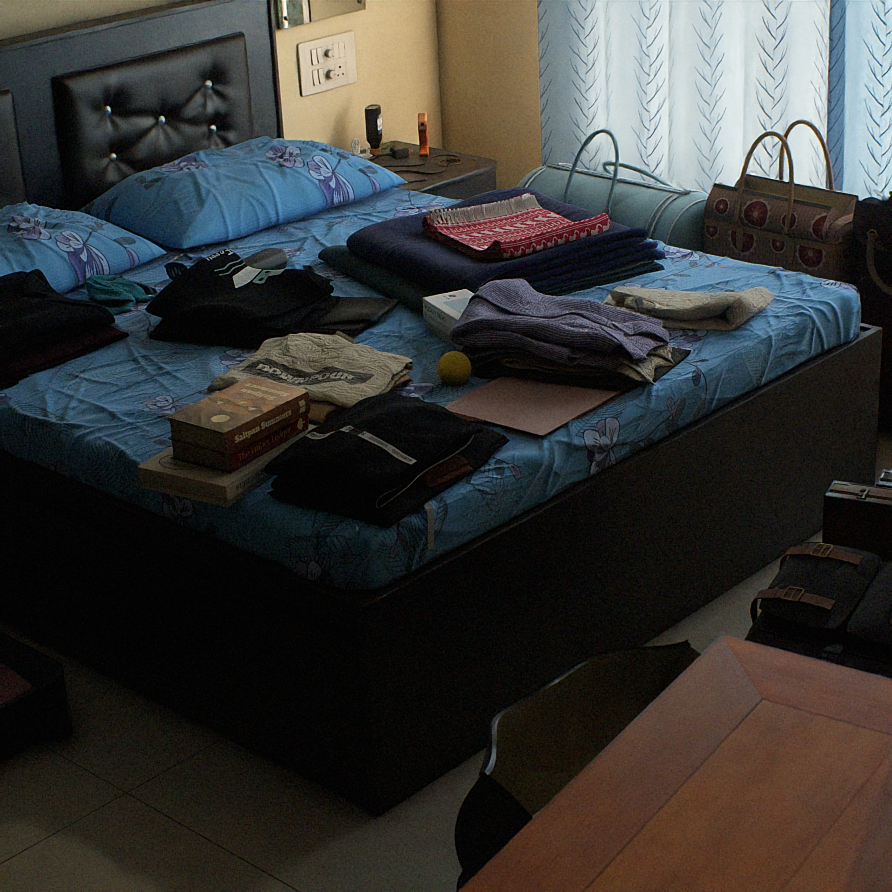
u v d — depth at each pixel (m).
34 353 3.802
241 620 3.266
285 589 3.146
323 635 3.115
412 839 3.121
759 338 3.774
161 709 3.536
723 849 1.798
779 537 3.960
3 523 3.728
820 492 4.044
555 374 3.580
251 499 3.192
